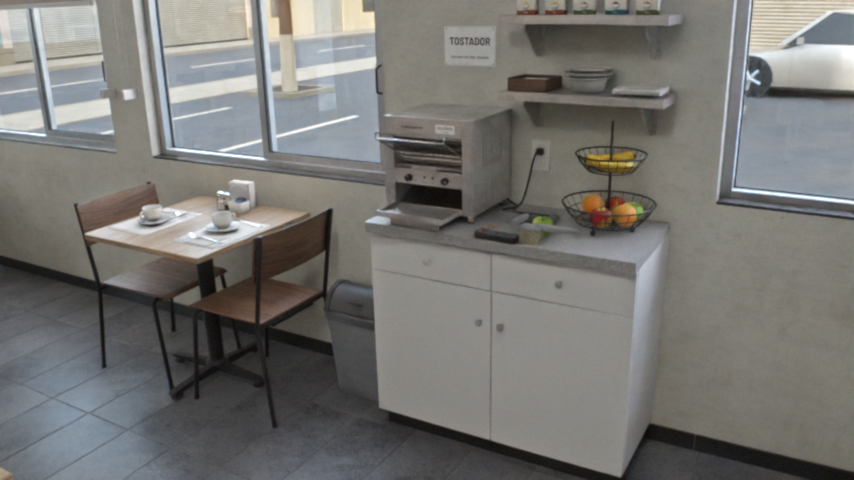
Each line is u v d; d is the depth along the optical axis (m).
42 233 4.663
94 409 3.195
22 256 4.868
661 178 2.594
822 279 2.416
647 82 2.524
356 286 3.209
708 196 2.530
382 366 2.916
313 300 3.231
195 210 3.464
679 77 2.465
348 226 3.369
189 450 2.893
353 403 3.216
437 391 2.812
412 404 2.894
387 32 2.979
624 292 2.316
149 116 3.853
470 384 2.723
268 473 2.745
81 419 3.117
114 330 3.974
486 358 2.654
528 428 2.649
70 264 4.598
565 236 2.497
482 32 2.771
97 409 3.195
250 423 3.076
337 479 2.705
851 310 2.396
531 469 2.738
